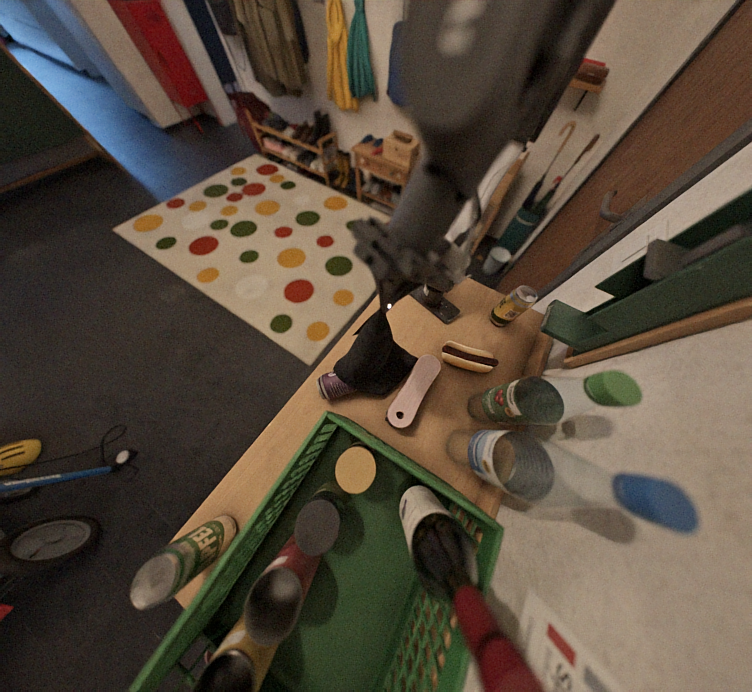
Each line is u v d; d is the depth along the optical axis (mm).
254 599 247
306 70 1728
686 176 369
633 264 270
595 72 980
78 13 1814
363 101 1682
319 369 471
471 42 70
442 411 445
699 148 398
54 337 1406
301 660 289
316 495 368
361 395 451
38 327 1430
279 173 2316
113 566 960
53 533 898
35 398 1242
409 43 76
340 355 487
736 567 134
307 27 1512
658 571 161
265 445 402
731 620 126
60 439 1161
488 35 68
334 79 1626
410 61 78
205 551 279
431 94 80
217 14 1660
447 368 486
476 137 93
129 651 859
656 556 166
